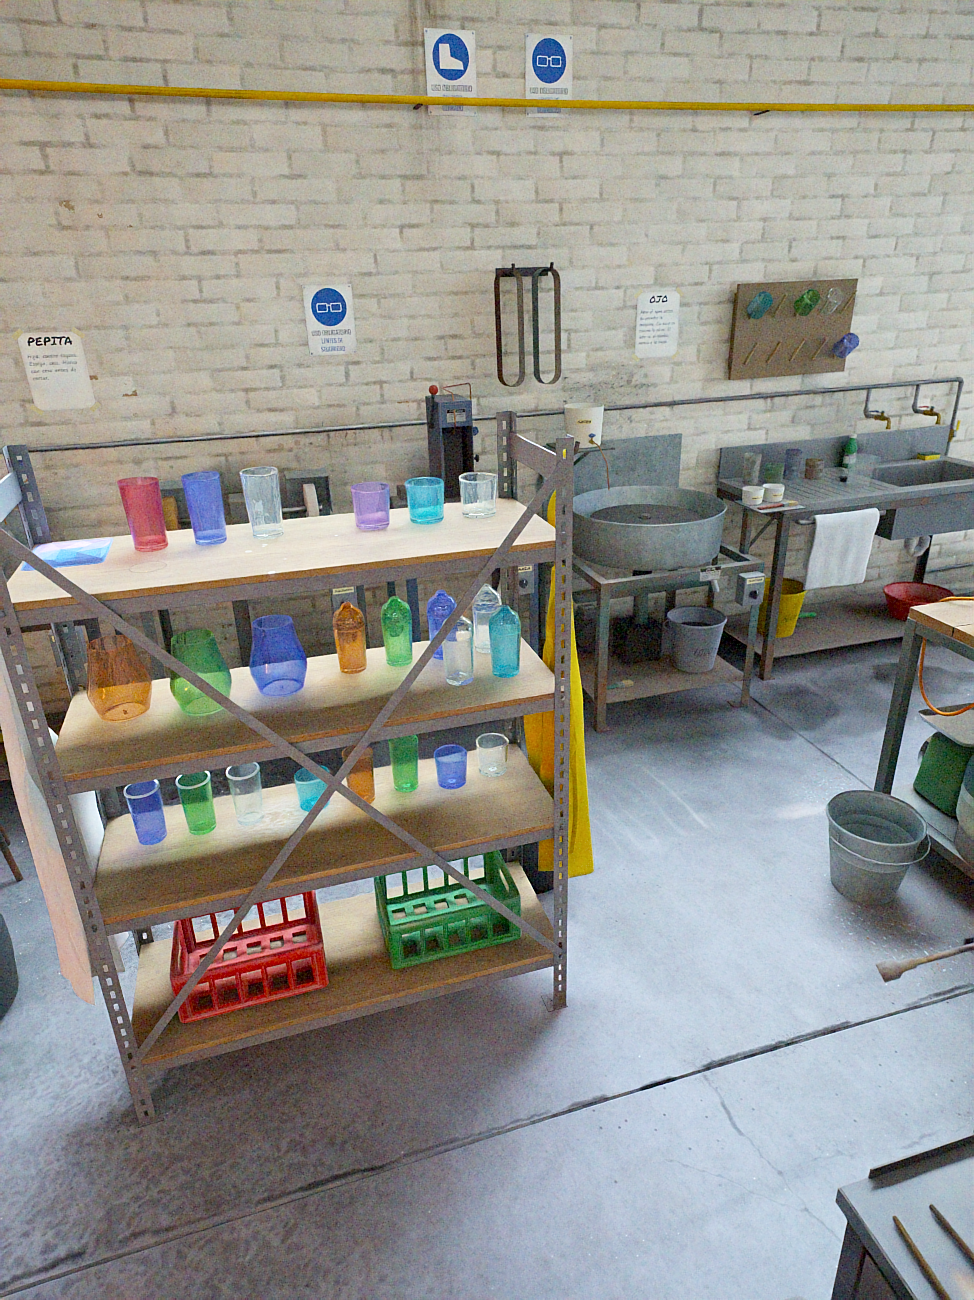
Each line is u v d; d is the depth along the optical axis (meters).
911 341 4.249
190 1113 2.024
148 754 1.671
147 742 1.716
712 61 3.459
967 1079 2.054
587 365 3.806
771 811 3.068
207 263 3.207
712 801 3.135
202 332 3.295
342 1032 2.221
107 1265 1.726
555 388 3.800
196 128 3.037
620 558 3.472
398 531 1.814
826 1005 2.261
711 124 3.554
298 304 3.353
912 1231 1.250
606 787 3.239
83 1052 2.195
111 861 1.933
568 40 3.271
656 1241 1.731
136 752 1.680
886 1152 1.892
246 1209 1.814
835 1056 2.117
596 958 2.432
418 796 2.135
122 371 3.268
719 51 3.458
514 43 3.227
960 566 4.887
